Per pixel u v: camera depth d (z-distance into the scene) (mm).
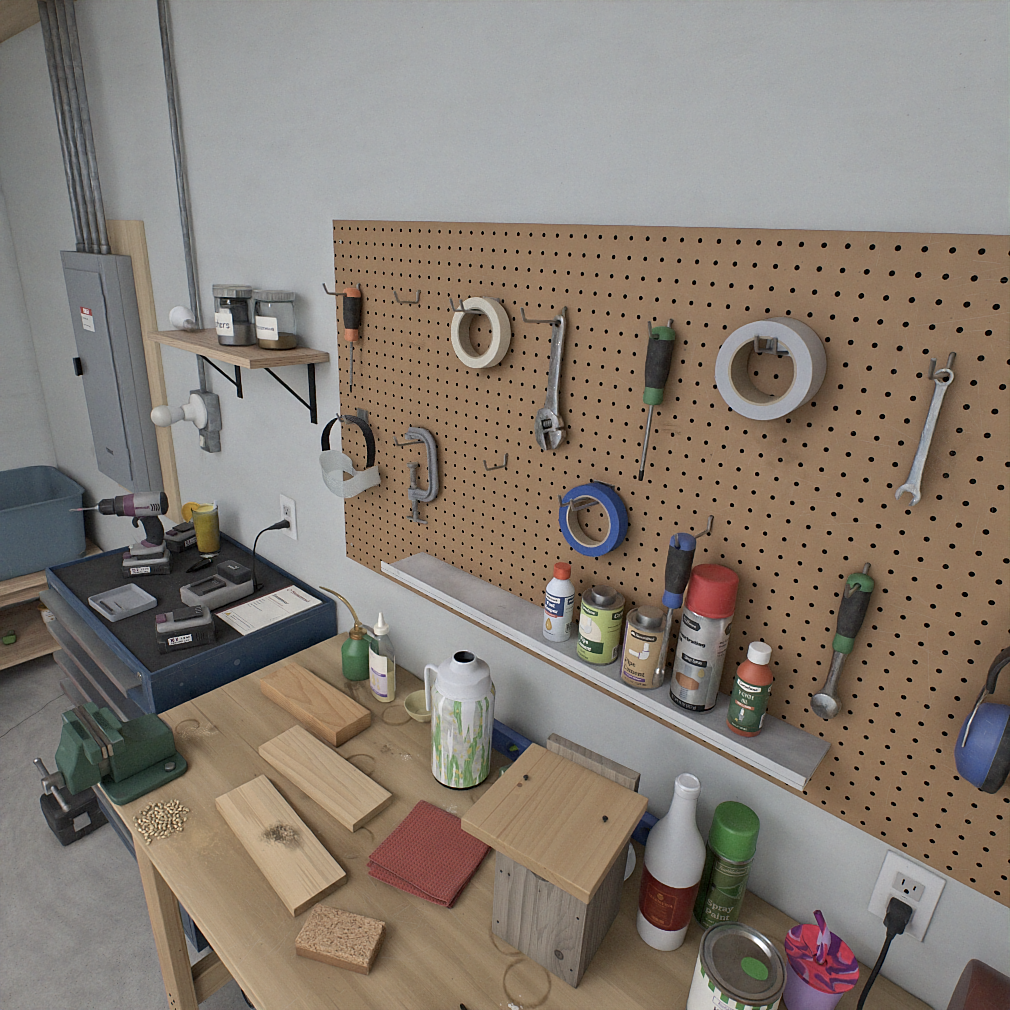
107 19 1780
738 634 938
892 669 810
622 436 988
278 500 1782
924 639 777
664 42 831
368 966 894
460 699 1144
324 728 1314
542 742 1306
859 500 789
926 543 752
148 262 1961
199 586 1668
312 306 1467
